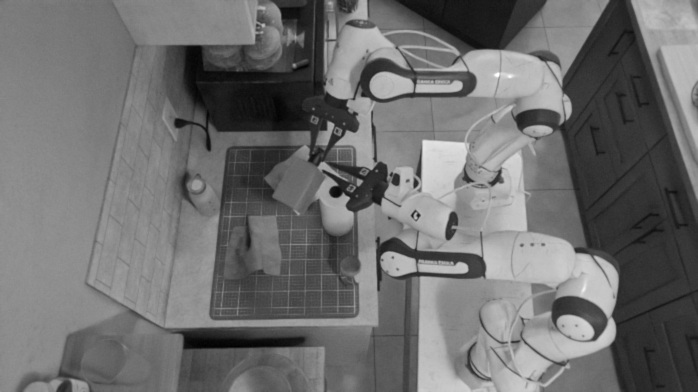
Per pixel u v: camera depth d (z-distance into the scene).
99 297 1.146
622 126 2.221
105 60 1.189
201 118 1.835
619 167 2.233
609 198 2.321
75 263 1.048
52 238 0.969
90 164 1.113
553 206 2.694
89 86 1.114
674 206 1.866
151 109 1.440
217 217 1.671
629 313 2.172
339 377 2.329
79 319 1.062
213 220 1.667
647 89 2.024
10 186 0.852
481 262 1.096
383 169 1.323
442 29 3.211
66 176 1.019
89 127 1.111
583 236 2.623
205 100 1.626
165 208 1.538
